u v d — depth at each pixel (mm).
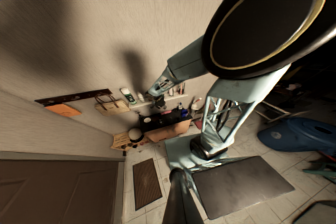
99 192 819
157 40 558
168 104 1195
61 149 670
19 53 420
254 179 254
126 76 684
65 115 731
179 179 223
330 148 915
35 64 468
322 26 56
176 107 1333
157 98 537
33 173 498
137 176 1247
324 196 990
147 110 1150
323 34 57
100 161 972
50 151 605
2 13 330
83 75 583
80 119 895
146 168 1323
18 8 332
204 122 244
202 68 147
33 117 592
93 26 427
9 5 322
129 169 1330
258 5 66
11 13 335
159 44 580
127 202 1044
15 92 539
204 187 247
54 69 510
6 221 378
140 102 878
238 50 89
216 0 495
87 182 754
